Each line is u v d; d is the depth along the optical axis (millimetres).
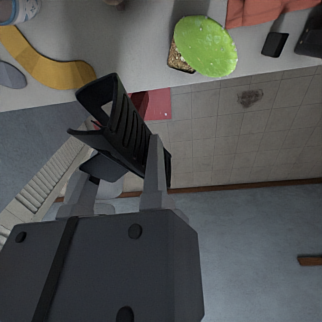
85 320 53
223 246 1468
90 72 372
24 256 79
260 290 1199
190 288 65
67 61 361
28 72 373
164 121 1423
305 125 1424
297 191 1791
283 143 1561
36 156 764
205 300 1201
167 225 60
